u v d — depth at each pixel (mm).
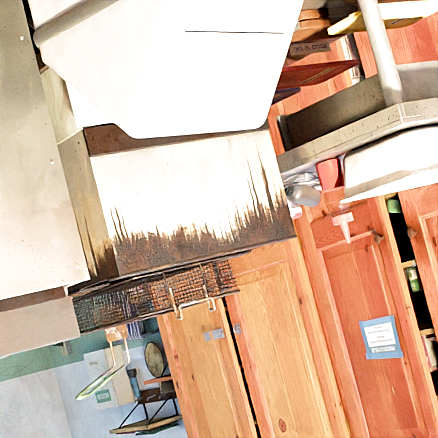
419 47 3995
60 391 7929
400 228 5005
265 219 2453
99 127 2264
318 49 2783
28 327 2223
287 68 2705
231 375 5176
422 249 4145
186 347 5477
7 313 2205
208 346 5305
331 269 4537
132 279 2323
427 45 3964
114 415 7371
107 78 1939
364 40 4202
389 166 2343
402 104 2255
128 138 2297
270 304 4923
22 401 7766
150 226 2292
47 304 2255
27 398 7791
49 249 2182
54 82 2310
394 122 2262
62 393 7910
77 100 2245
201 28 1895
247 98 2079
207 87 1980
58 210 2209
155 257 2283
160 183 2325
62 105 2299
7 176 2164
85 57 1968
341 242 4439
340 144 2399
